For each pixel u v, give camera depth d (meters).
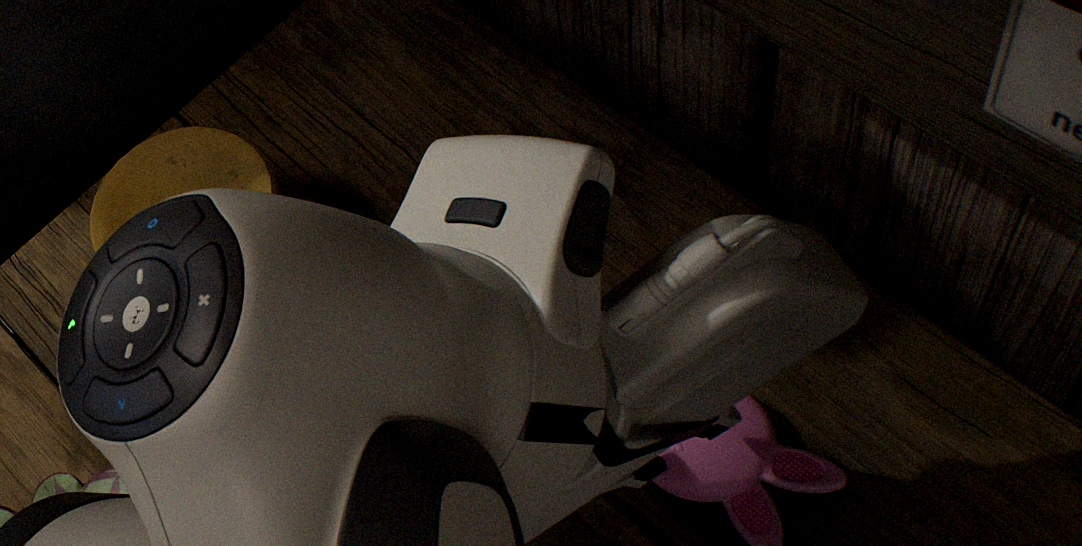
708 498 0.605
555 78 0.738
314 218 0.397
